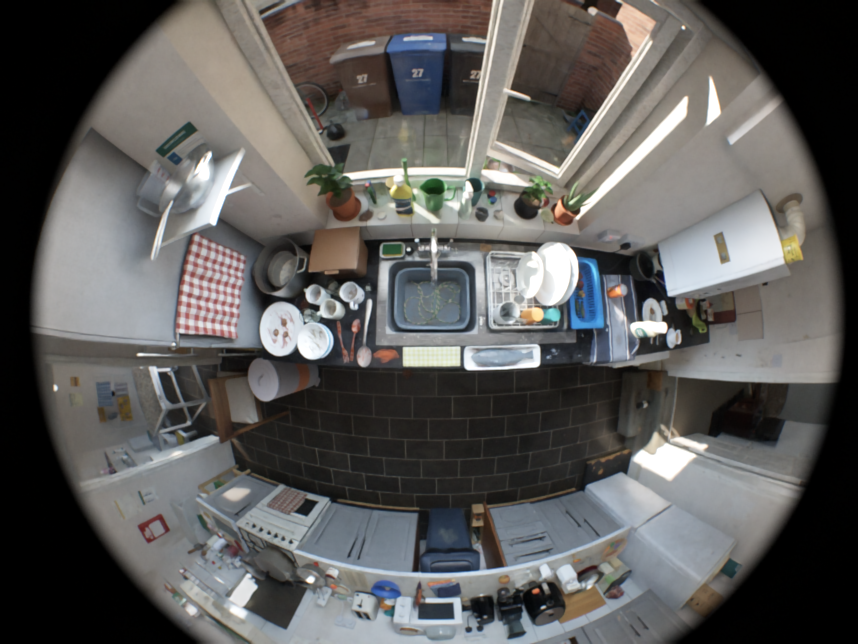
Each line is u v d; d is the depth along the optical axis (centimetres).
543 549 95.4
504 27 22.2
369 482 171.5
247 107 28.7
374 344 98.0
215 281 62.7
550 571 71.6
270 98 34.9
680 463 100.1
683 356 128.9
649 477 132.7
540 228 89.8
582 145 60.1
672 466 109.0
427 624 49.9
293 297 97.6
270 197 61.1
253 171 46.2
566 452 176.1
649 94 25.6
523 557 91.7
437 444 177.7
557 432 179.0
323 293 92.3
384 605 65.4
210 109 19.8
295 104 41.6
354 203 84.2
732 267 38.6
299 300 100.0
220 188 33.6
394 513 151.4
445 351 96.9
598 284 93.5
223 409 99.4
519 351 96.2
